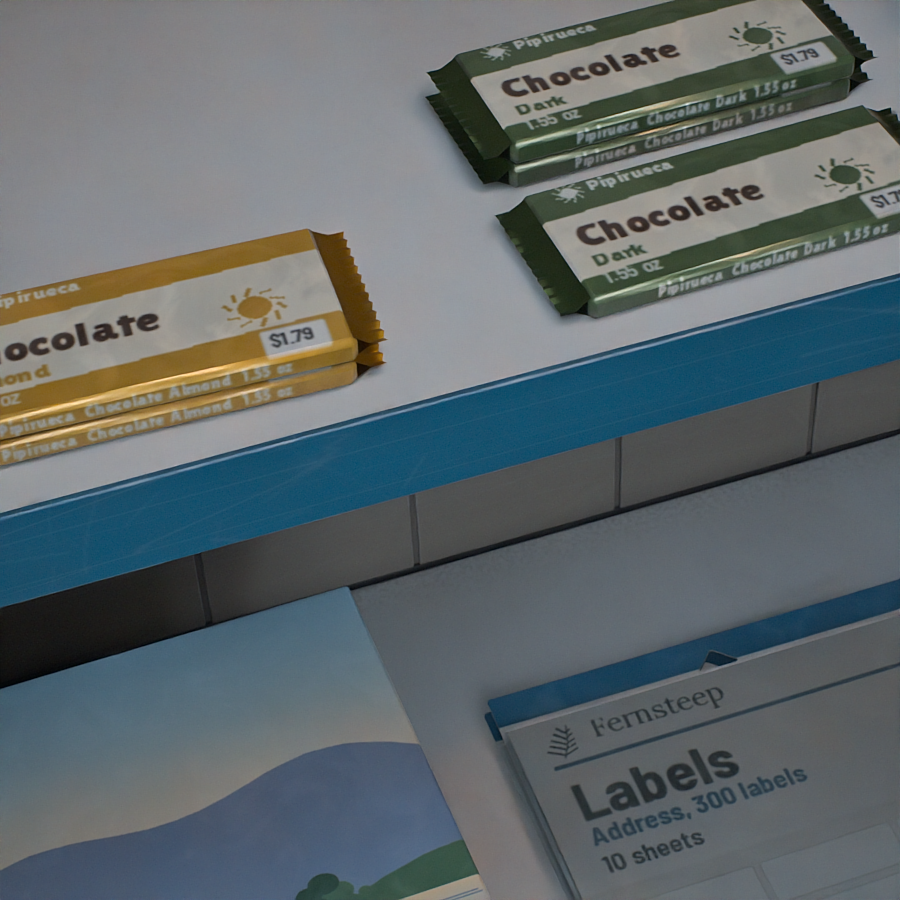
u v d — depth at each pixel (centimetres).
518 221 68.5
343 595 92.2
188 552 63.6
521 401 64.1
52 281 68.2
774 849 98.3
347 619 91.2
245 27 77.7
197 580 108.8
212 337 63.2
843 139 70.2
